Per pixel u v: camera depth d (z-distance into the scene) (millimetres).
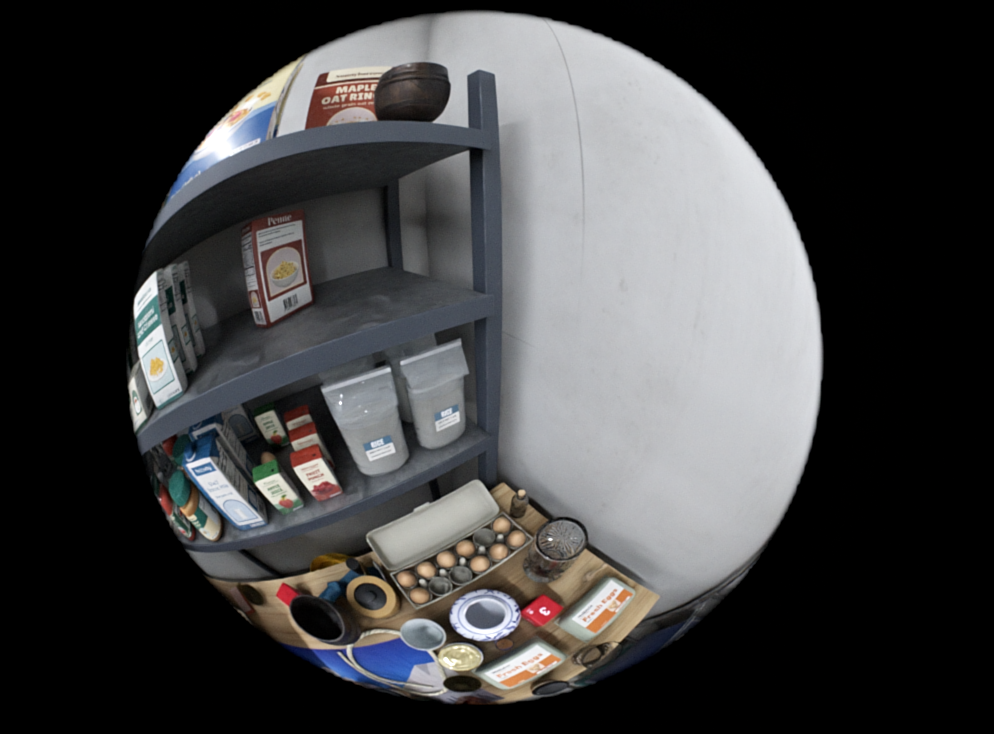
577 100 248
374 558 456
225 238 385
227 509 236
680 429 329
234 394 215
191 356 223
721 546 219
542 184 399
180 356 198
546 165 373
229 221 324
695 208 210
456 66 362
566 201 379
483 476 656
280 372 251
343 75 206
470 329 741
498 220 379
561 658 177
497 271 417
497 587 405
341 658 152
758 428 192
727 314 225
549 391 570
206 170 82
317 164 248
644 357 364
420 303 389
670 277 288
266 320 343
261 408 449
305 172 264
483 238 382
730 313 220
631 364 389
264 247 302
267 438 455
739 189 127
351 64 286
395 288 479
